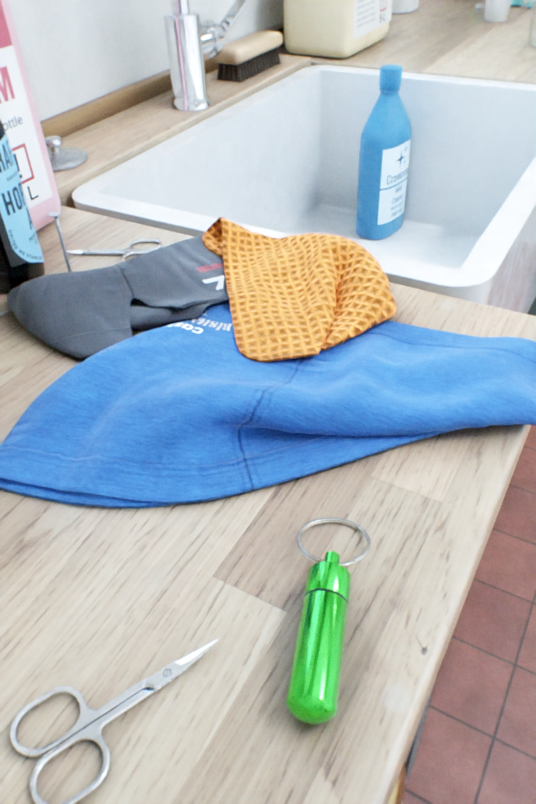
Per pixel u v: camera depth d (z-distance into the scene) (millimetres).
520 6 1379
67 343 457
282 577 314
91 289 477
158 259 512
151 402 382
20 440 384
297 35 1092
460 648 1249
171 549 329
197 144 823
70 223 633
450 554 320
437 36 1193
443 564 316
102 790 245
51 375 446
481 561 1398
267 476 358
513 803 1044
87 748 257
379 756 250
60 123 798
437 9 1390
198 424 364
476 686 1191
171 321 471
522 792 1055
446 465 366
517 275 676
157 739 258
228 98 906
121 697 268
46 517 349
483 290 526
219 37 865
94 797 243
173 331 453
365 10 1073
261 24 1146
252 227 611
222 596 307
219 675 277
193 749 255
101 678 278
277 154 1007
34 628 298
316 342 438
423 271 534
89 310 471
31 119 566
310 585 290
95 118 845
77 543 334
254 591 308
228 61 947
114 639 292
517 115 942
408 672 275
